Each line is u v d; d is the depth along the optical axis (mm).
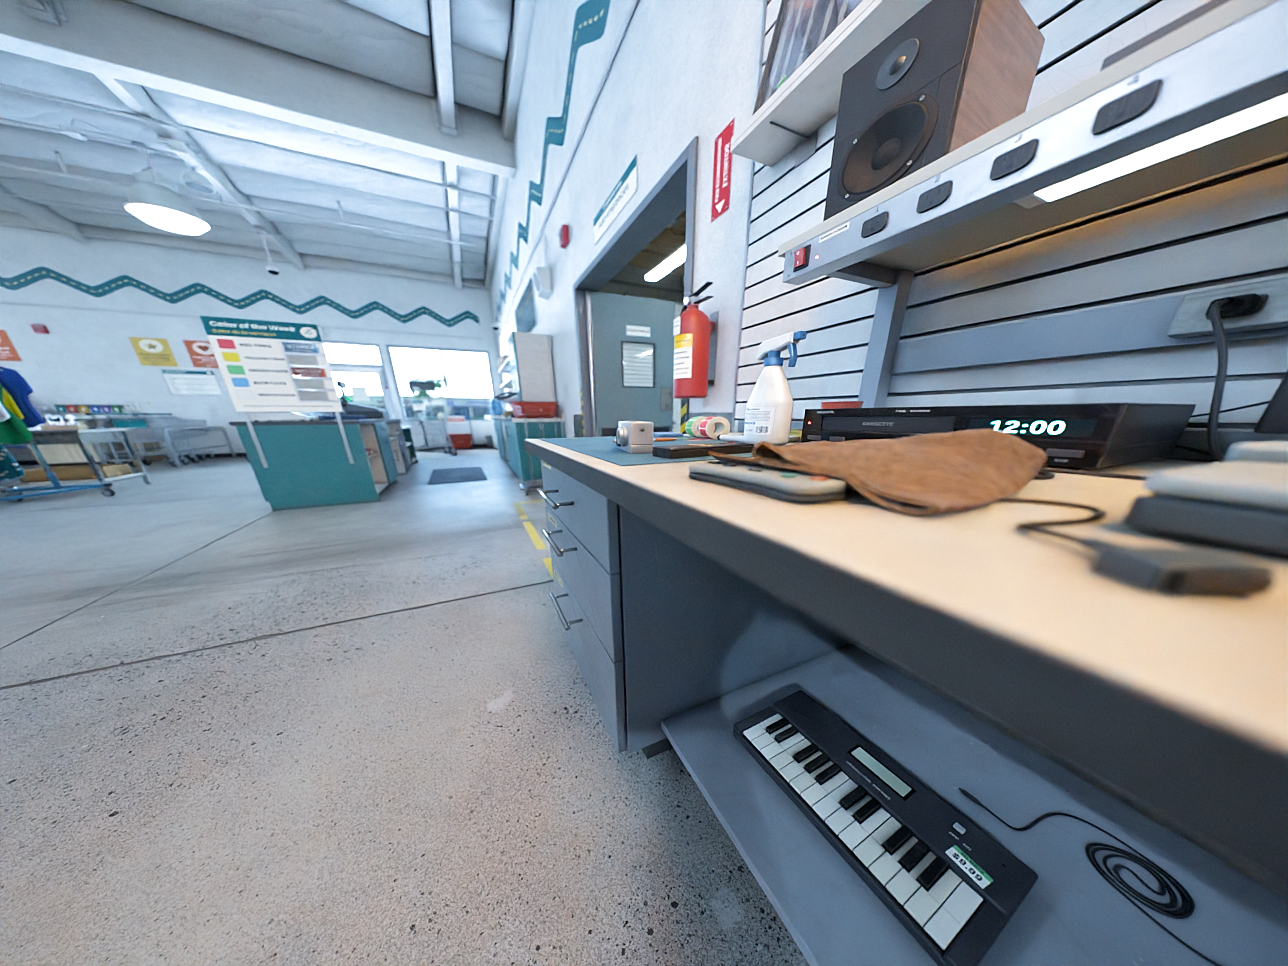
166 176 4160
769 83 850
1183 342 454
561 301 3012
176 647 1139
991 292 626
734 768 610
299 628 1237
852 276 659
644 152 1553
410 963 478
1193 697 79
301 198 4640
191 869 579
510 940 499
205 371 6083
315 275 6287
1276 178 402
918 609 122
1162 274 475
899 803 521
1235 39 256
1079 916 428
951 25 427
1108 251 510
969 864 449
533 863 584
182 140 3557
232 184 4339
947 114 443
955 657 114
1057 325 546
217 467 5214
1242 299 377
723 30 1074
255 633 1210
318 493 2870
